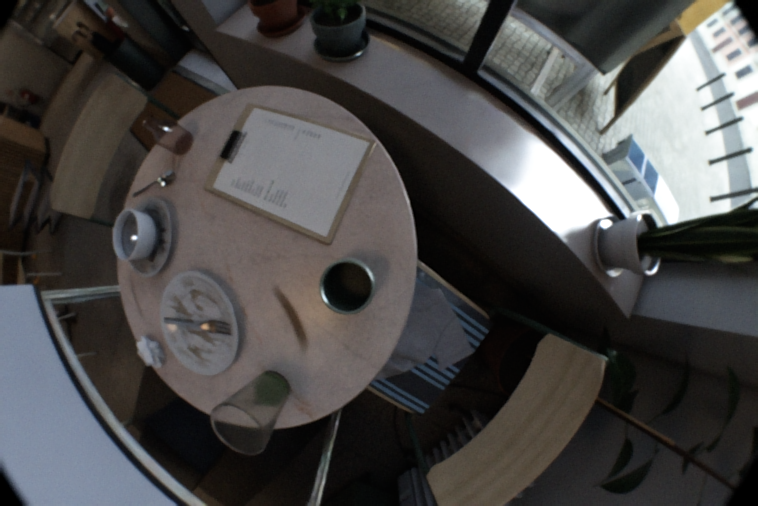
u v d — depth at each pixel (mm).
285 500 1006
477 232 830
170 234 312
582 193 446
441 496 322
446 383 603
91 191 398
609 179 423
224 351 313
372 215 333
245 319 327
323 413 321
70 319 1017
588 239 442
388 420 1037
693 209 1087
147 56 908
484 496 272
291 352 325
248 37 465
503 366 797
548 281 726
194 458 582
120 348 1044
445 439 1030
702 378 217
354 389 323
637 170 880
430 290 613
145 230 279
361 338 326
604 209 445
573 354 325
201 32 548
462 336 607
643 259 330
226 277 330
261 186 331
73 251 1072
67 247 1074
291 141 333
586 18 221
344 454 1027
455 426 935
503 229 662
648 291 405
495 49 1123
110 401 1020
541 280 767
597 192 447
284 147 333
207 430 755
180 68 1127
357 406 1041
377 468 1022
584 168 431
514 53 1124
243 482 795
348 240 332
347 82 457
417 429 1034
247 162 332
